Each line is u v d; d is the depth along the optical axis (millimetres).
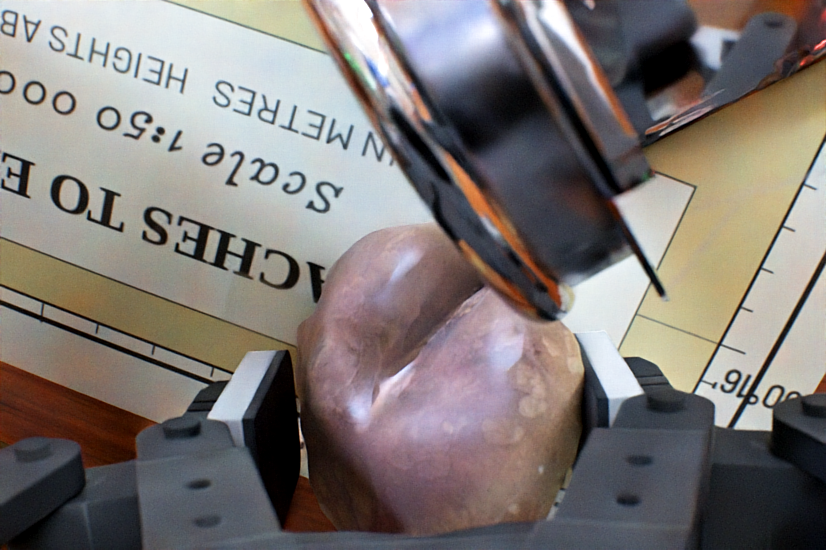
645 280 175
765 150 161
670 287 175
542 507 143
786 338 175
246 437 135
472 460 142
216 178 179
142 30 168
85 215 187
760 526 118
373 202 176
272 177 177
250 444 135
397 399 153
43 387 208
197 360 198
